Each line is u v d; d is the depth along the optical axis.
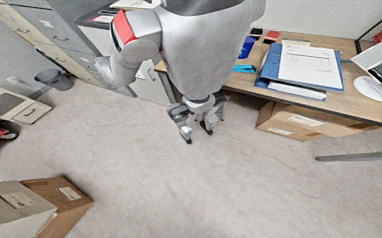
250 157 1.087
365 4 0.604
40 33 0.964
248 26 0.257
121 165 1.115
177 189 0.990
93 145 1.234
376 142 1.092
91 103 1.535
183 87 0.351
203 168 1.062
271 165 1.043
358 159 0.774
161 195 0.975
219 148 1.145
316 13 0.693
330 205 0.883
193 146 1.169
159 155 1.143
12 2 0.745
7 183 0.771
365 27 0.671
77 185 1.049
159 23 0.213
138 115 1.396
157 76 0.894
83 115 1.442
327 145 1.103
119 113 1.427
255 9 0.257
